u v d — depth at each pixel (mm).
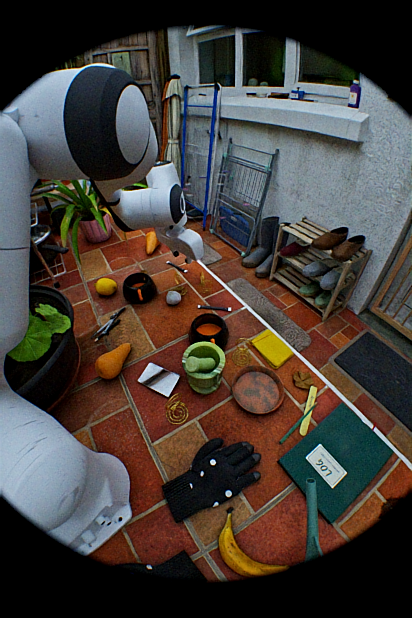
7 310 170
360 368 1283
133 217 570
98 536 371
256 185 1934
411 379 1208
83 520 333
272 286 1819
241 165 1984
